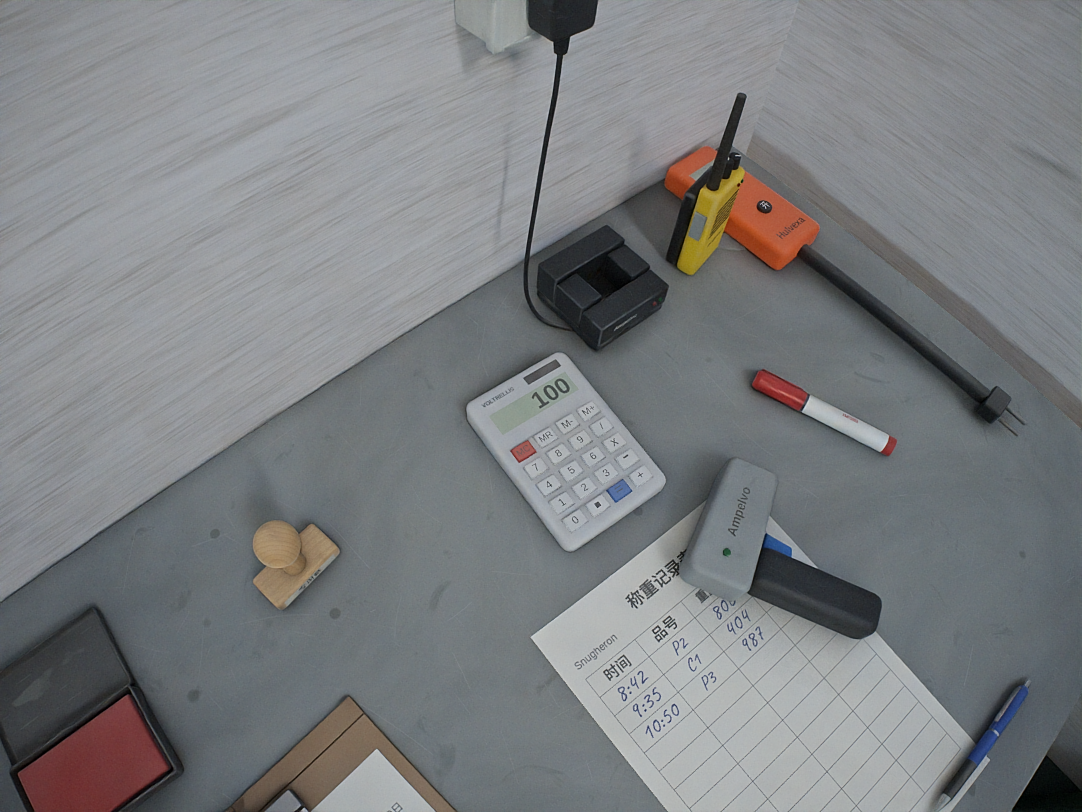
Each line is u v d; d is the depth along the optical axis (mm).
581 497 519
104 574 481
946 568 518
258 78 340
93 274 350
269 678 454
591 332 586
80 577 478
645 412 578
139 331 401
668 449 562
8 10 231
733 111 502
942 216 664
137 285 377
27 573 469
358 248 492
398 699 453
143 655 453
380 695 453
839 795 430
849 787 432
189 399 476
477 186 534
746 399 590
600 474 529
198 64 310
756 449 566
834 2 620
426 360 593
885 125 658
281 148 383
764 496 502
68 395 393
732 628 489
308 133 389
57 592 470
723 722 454
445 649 472
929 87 596
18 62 249
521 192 580
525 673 467
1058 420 598
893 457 568
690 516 532
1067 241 567
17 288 321
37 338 350
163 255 376
